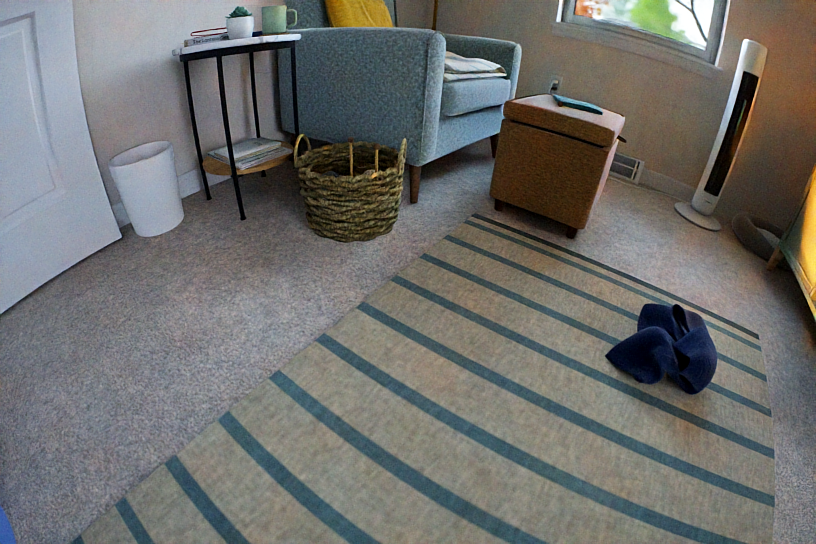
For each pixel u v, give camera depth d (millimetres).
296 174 1413
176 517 378
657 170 1688
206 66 1055
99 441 435
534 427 588
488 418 601
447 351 723
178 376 594
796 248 929
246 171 1022
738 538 361
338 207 940
